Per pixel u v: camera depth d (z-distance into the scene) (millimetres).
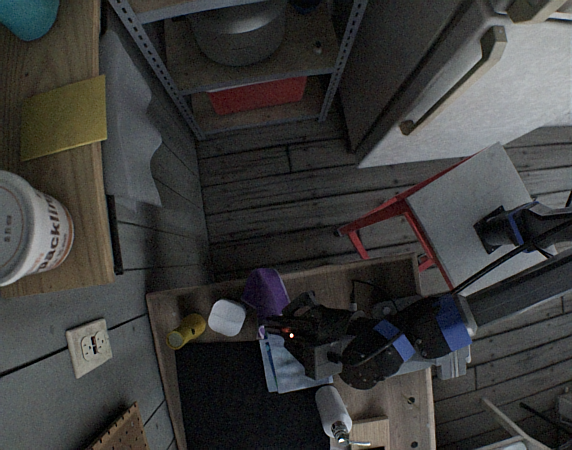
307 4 1126
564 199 1620
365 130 1260
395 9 771
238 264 1606
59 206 292
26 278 308
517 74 661
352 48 1188
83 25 319
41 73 317
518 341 1589
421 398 715
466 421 1572
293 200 1618
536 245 545
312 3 1096
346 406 714
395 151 1275
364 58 1091
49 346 376
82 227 310
